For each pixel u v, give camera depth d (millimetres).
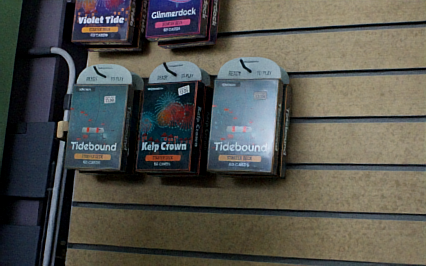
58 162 3086
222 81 1443
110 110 1541
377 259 1365
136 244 1565
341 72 1464
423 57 1390
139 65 1632
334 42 1464
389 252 1358
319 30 1496
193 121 1457
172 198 1549
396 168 1392
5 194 3159
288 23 1509
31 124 3179
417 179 1359
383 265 1373
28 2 3380
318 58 1472
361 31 1446
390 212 1369
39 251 3054
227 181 1507
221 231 1495
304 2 1503
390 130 1393
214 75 1559
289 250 1433
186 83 1479
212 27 1523
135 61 1638
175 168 1459
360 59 1438
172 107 1485
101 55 1676
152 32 1531
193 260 1509
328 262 1414
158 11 1533
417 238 1343
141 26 1609
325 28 1491
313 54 1478
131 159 1555
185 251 1534
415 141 1372
